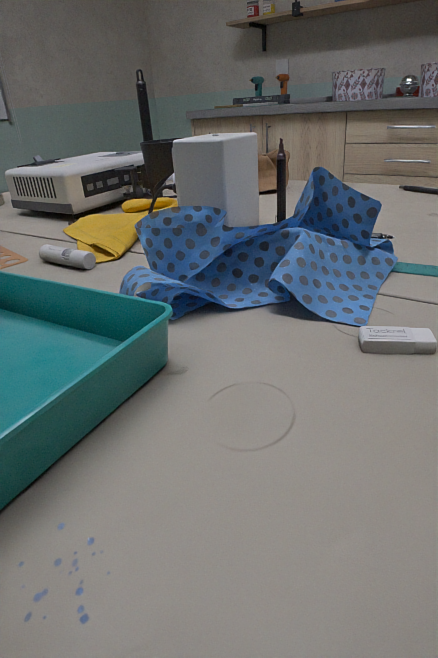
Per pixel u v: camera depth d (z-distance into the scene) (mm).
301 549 195
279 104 2168
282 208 627
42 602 181
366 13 2142
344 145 1982
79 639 167
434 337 331
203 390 311
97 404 273
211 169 524
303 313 407
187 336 384
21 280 415
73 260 560
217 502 223
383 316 390
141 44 2882
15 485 227
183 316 420
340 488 224
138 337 288
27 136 2360
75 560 198
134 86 2919
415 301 413
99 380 268
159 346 322
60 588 186
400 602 170
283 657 156
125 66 2814
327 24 2267
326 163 2067
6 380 335
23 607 179
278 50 2473
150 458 254
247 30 2519
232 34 2580
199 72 2817
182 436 269
